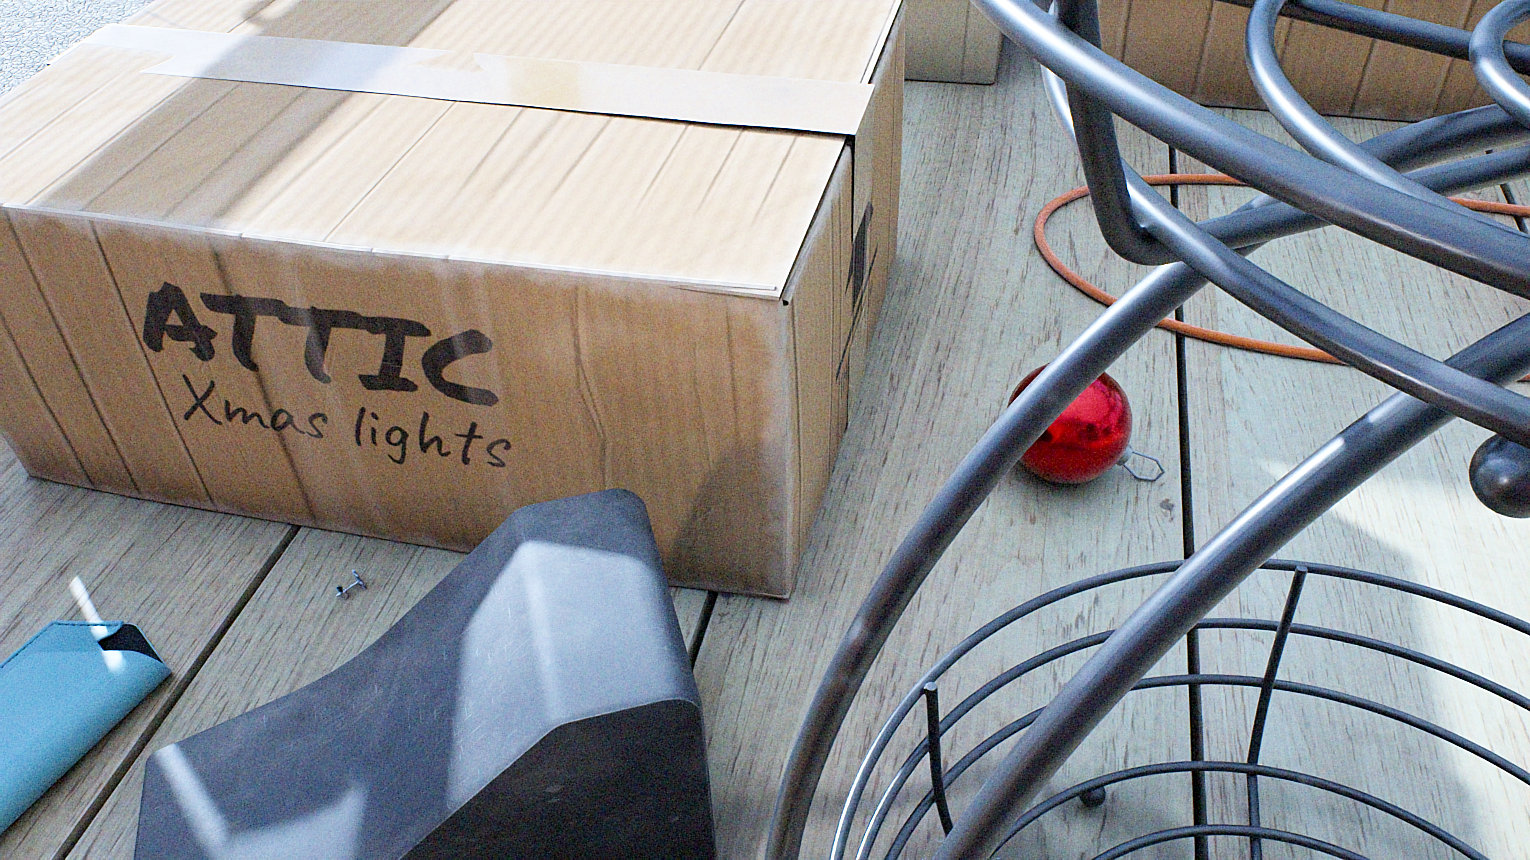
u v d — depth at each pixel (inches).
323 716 17.97
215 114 21.70
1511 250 3.25
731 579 21.10
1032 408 6.66
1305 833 17.69
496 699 15.65
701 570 21.09
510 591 16.58
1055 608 20.99
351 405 20.29
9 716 19.08
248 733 18.27
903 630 20.72
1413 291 27.69
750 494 19.61
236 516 23.26
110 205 19.42
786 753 18.95
